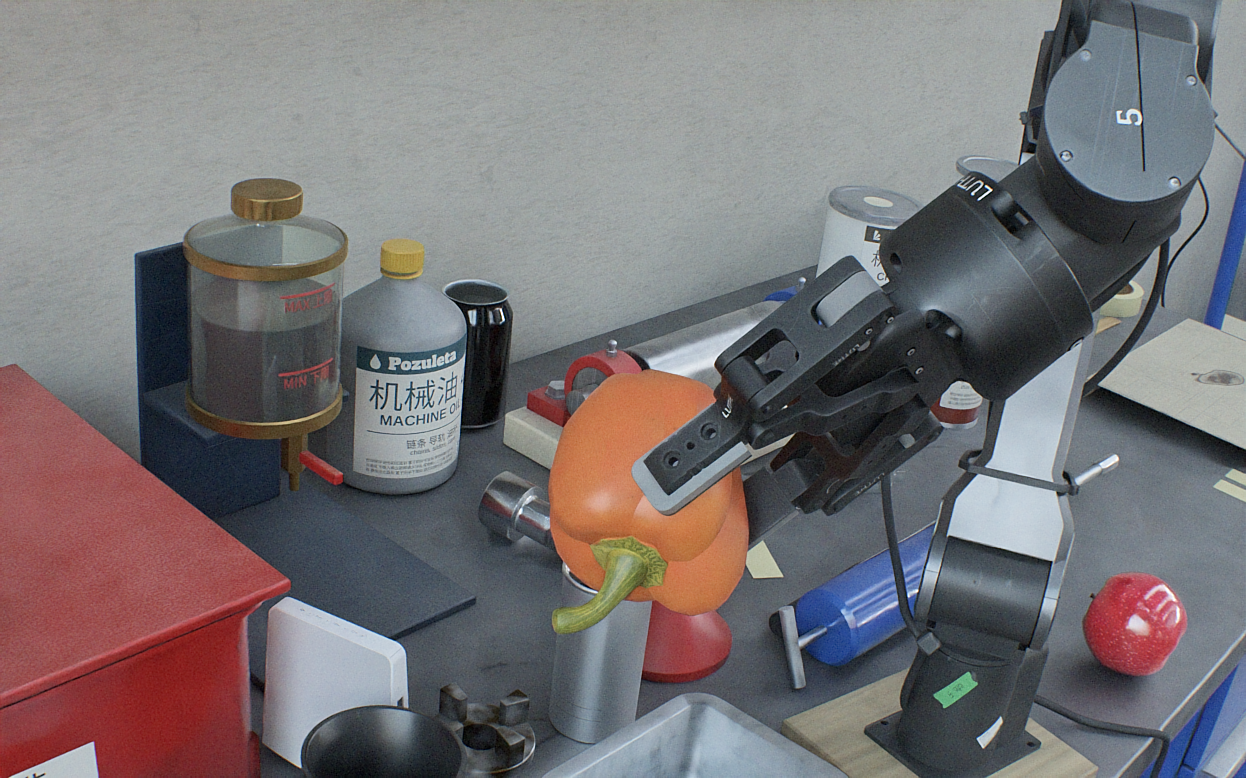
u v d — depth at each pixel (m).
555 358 1.423
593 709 0.899
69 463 0.829
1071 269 0.510
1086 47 0.460
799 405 0.502
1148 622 0.995
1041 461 0.842
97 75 0.976
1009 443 0.847
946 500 0.862
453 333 1.122
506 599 1.046
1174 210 0.473
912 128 1.846
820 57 1.632
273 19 1.072
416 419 1.126
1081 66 0.460
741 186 1.612
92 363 1.067
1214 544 1.232
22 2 0.908
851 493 0.589
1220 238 3.047
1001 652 0.863
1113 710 0.996
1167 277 2.848
